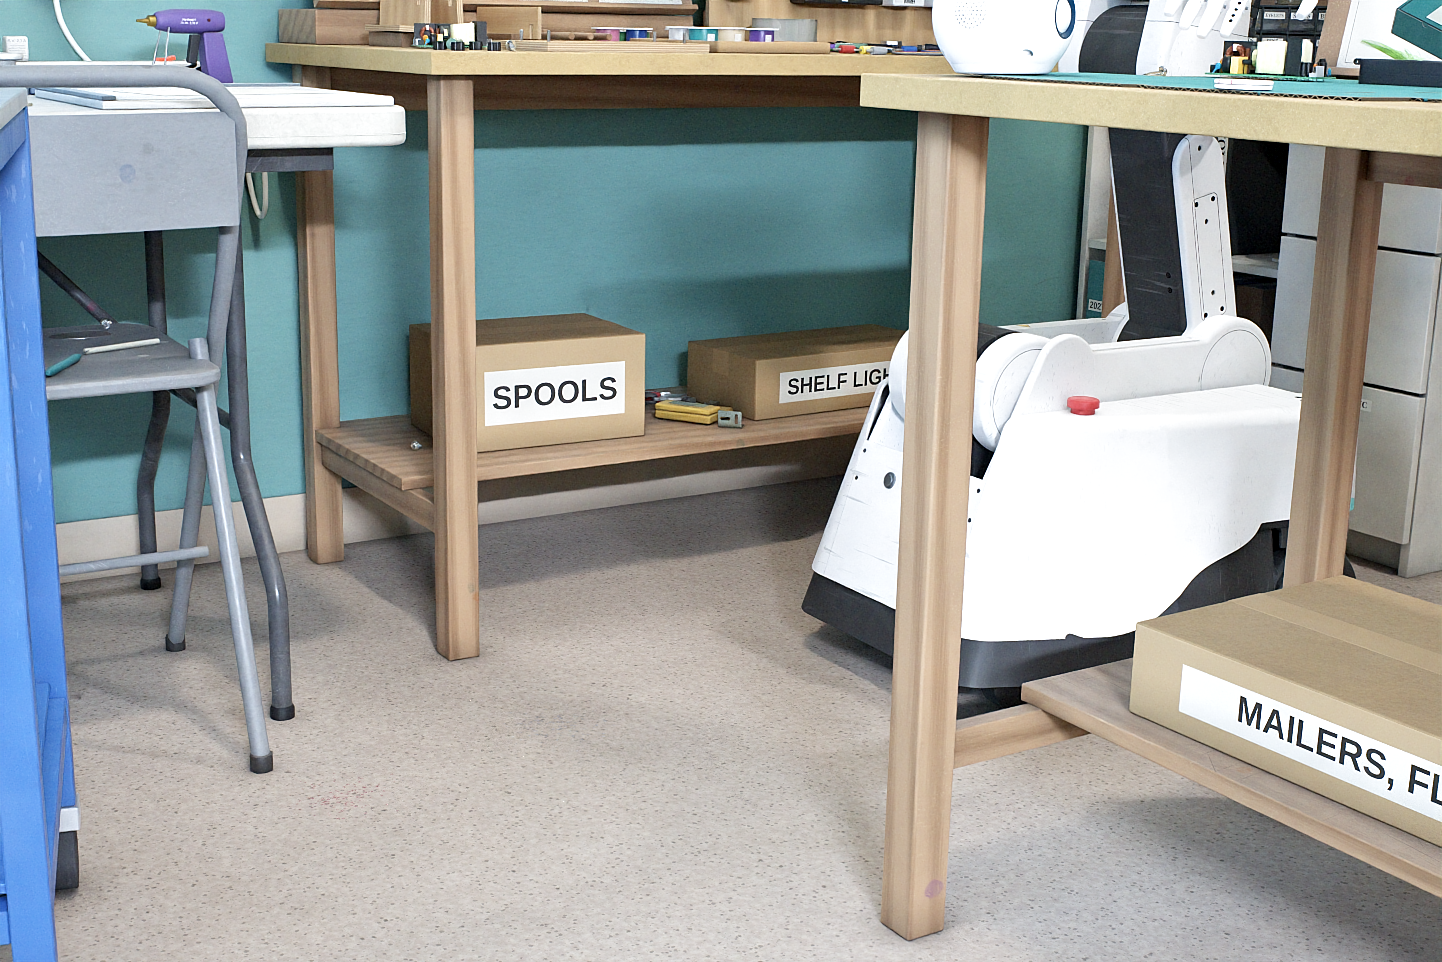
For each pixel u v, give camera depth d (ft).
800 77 10.273
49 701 5.572
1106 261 9.706
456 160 7.438
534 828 6.315
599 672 7.845
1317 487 6.220
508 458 8.604
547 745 7.043
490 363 8.621
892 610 7.586
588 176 10.026
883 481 7.763
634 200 10.215
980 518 7.236
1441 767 4.615
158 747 6.932
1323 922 5.740
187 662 7.851
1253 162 11.189
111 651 7.963
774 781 6.752
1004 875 6.033
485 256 9.796
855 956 5.487
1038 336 7.370
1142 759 7.019
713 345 9.835
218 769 6.744
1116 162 7.979
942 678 5.410
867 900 5.843
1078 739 7.207
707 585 9.090
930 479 5.226
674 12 9.351
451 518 7.784
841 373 9.775
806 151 10.768
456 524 7.803
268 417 9.334
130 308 8.832
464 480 7.778
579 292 10.154
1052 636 7.213
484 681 7.709
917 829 5.492
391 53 7.480
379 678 7.716
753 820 6.417
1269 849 6.255
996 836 6.325
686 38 8.412
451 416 7.679
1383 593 5.806
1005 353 7.280
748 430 9.300
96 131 5.930
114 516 9.012
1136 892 5.927
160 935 5.511
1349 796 4.875
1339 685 4.973
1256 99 3.896
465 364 7.661
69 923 5.567
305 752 6.921
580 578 9.160
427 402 9.008
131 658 7.882
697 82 9.920
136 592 8.783
